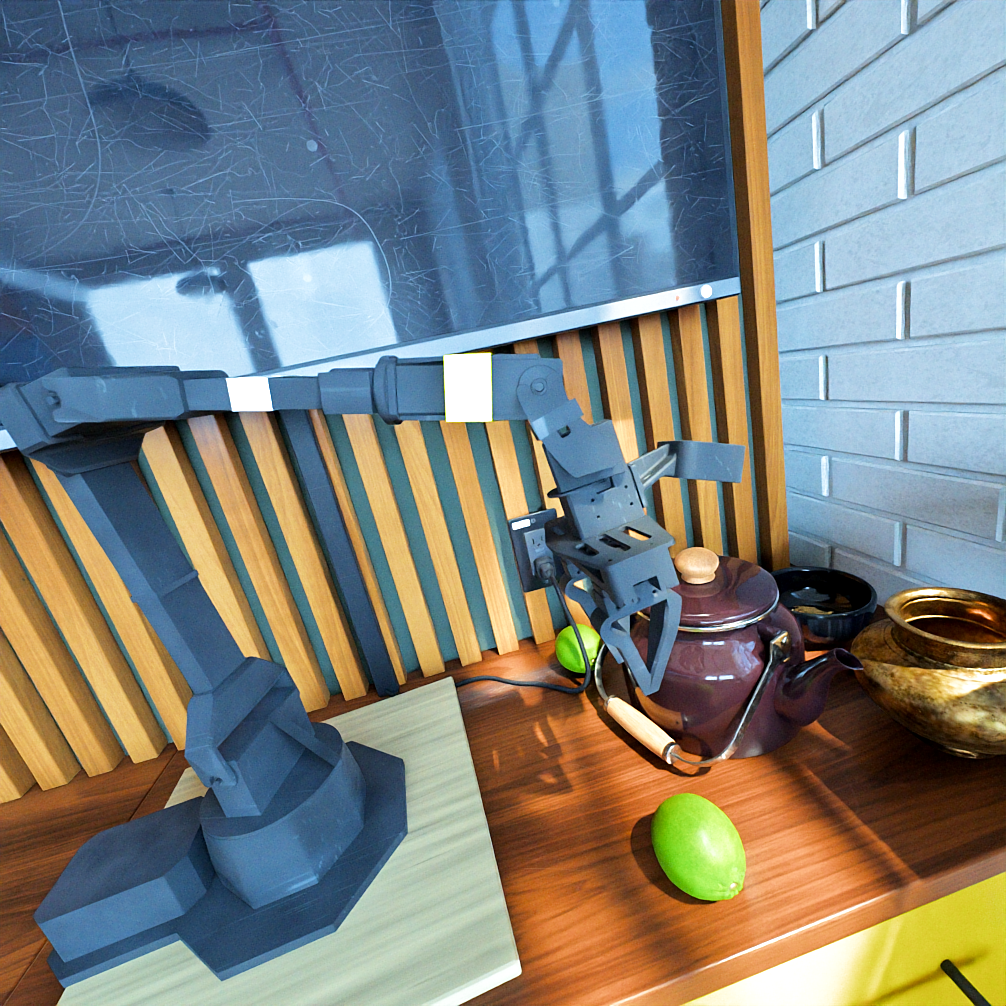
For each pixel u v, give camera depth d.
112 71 0.404
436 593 0.684
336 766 0.419
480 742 0.538
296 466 0.607
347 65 0.433
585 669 0.593
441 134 0.460
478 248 0.490
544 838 0.413
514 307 0.510
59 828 0.549
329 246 0.465
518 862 0.398
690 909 0.339
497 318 0.510
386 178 0.460
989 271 0.443
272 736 0.411
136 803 0.561
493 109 0.463
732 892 0.322
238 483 0.573
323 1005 0.319
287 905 0.381
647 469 0.314
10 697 0.584
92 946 0.377
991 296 0.447
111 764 0.629
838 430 0.656
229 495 0.574
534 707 0.575
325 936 0.360
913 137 0.484
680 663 0.443
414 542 0.659
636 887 0.361
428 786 0.476
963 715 0.360
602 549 0.269
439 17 0.437
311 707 0.660
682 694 0.442
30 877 0.490
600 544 0.279
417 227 0.475
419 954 0.335
